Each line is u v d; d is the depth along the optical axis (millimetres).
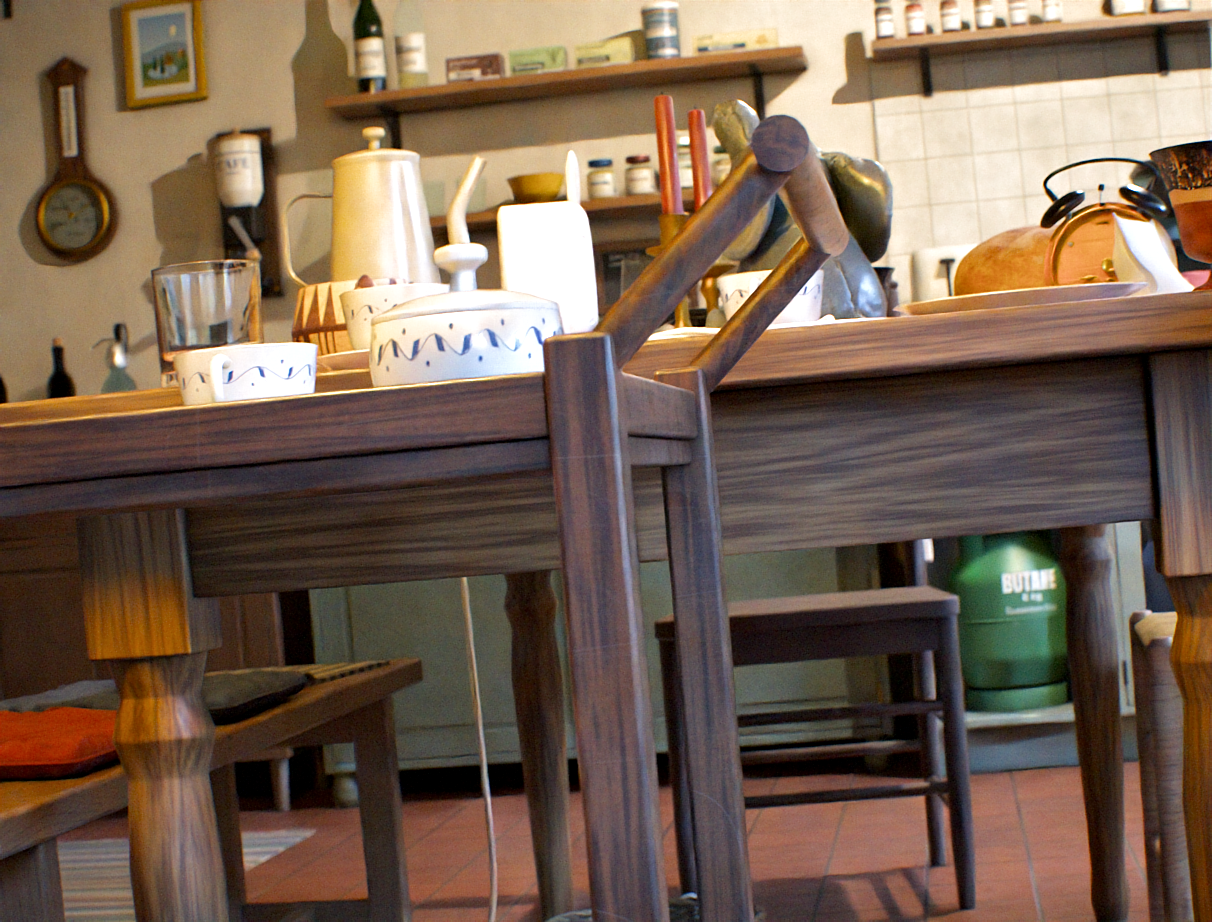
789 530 1638
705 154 2577
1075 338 1523
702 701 1458
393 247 2345
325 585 1685
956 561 5333
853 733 4979
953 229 5339
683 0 5429
